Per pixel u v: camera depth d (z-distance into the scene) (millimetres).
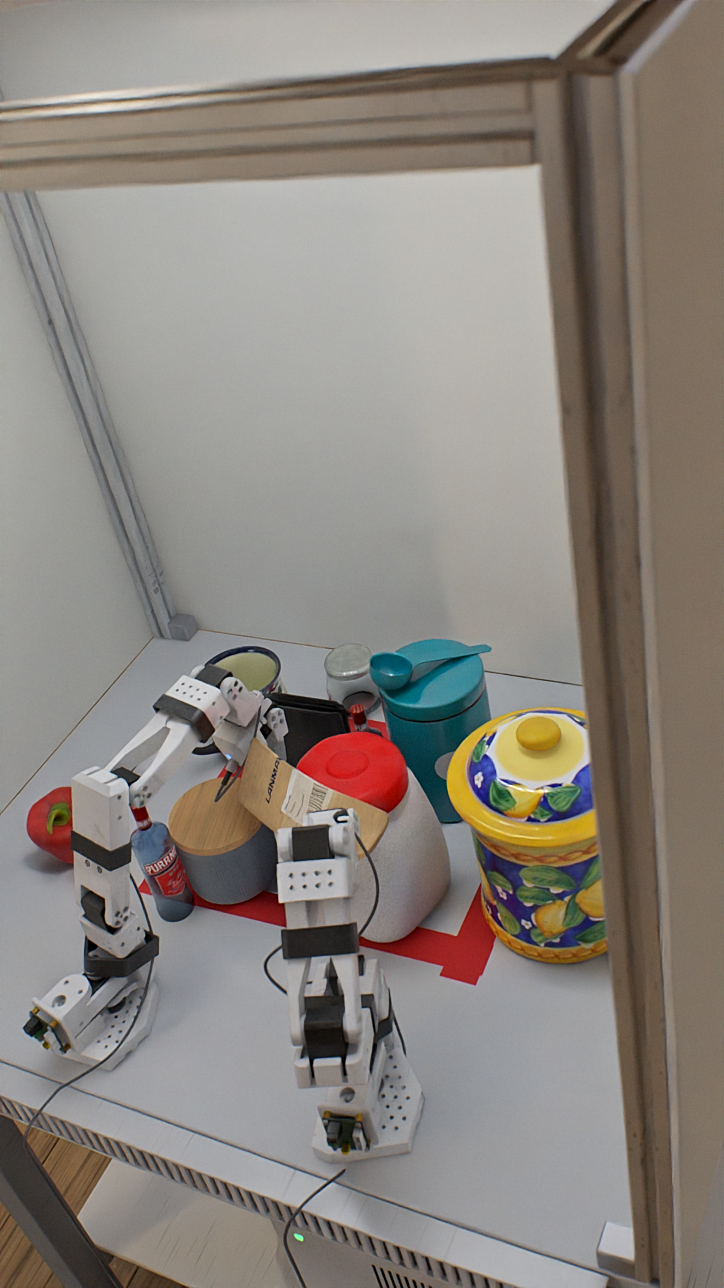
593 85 394
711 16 475
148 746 1136
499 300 1180
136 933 1133
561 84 399
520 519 1329
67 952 1256
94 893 1124
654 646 524
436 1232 959
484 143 421
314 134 453
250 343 1339
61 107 506
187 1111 1083
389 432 1332
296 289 1271
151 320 1378
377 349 1273
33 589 1452
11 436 1389
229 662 1450
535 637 1425
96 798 1073
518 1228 947
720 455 600
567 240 430
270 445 1417
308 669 1561
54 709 1512
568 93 405
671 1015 677
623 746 577
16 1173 1456
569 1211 950
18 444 1401
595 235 425
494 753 1077
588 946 1121
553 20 1004
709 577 614
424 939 1185
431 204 1150
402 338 1252
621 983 679
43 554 1461
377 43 1078
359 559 1468
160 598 1636
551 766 1051
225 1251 1587
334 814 977
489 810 1057
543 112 406
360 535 1443
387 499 1391
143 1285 1805
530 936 1125
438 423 1297
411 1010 1124
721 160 520
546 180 420
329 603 1537
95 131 484
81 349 1436
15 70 1252
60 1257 1558
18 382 1390
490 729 1111
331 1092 989
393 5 1052
